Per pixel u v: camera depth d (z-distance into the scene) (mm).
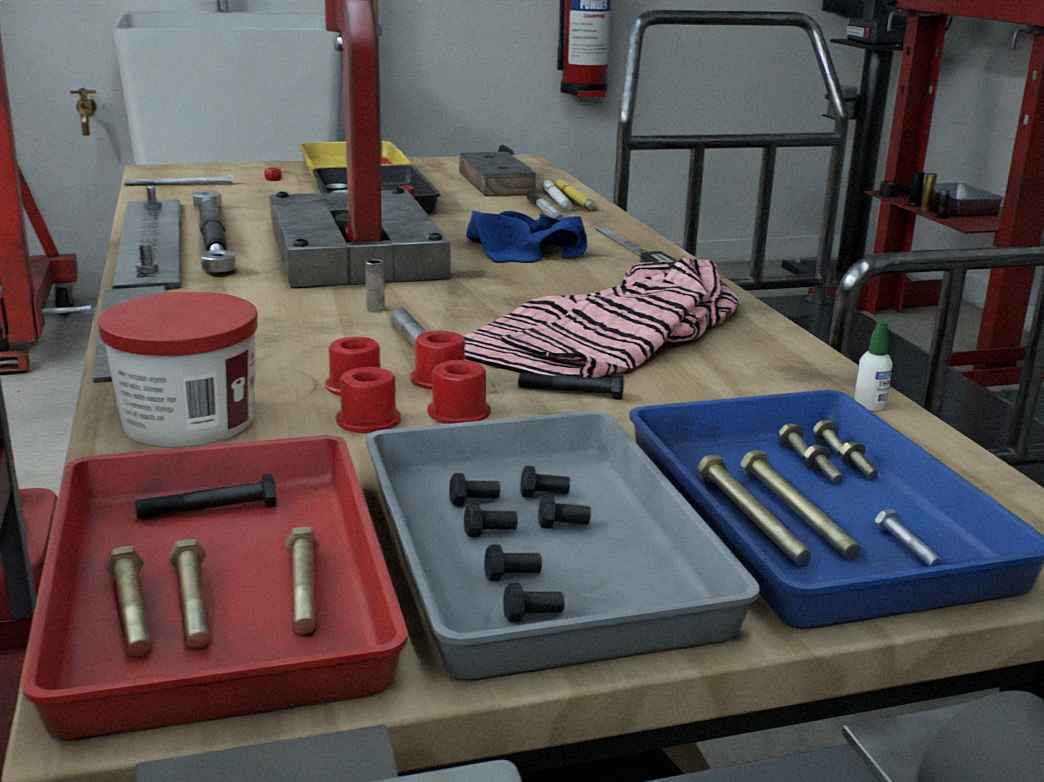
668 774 1166
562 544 734
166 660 607
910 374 2299
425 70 3568
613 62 3728
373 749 463
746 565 693
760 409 892
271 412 924
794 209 4122
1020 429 1791
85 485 758
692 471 838
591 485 813
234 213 1542
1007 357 3079
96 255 3499
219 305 892
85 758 539
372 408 888
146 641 605
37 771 530
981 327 3084
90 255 3494
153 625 637
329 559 708
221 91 2853
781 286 2683
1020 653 683
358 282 1254
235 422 875
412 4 3482
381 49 3506
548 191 1682
